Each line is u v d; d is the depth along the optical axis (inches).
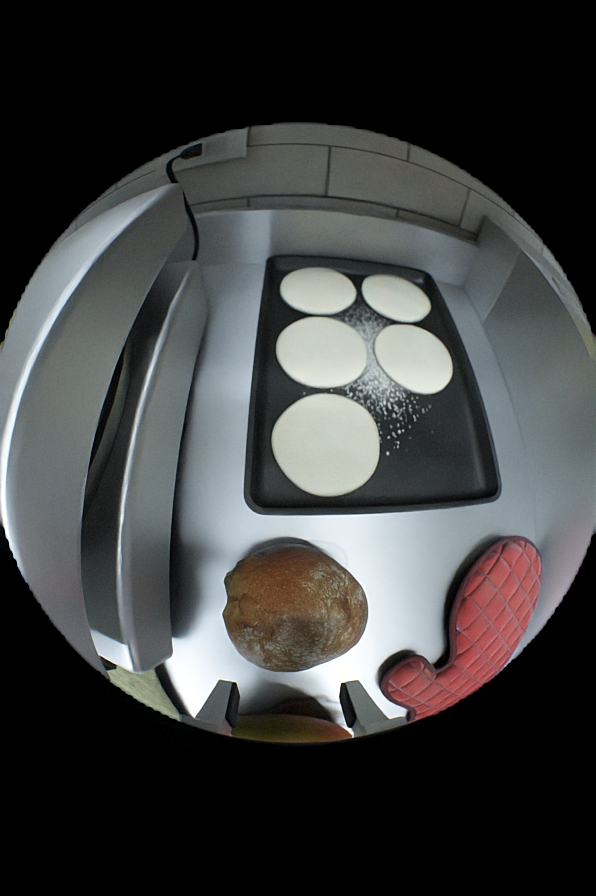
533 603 6.42
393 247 12.85
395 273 13.87
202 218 11.02
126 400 6.48
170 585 7.92
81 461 3.83
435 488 9.50
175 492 9.19
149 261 5.42
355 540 8.81
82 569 4.71
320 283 12.82
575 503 6.26
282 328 12.08
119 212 4.49
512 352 10.91
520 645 5.84
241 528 8.85
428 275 13.48
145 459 6.40
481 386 11.47
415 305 12.58
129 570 5.08
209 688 6.34
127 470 5.81
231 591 6.69
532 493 9.51
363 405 10.69
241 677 6.71
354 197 11.08
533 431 9.72
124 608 4.56
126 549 5.19
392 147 6.82
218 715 2.34
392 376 10.83
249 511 9.08
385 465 9.79
